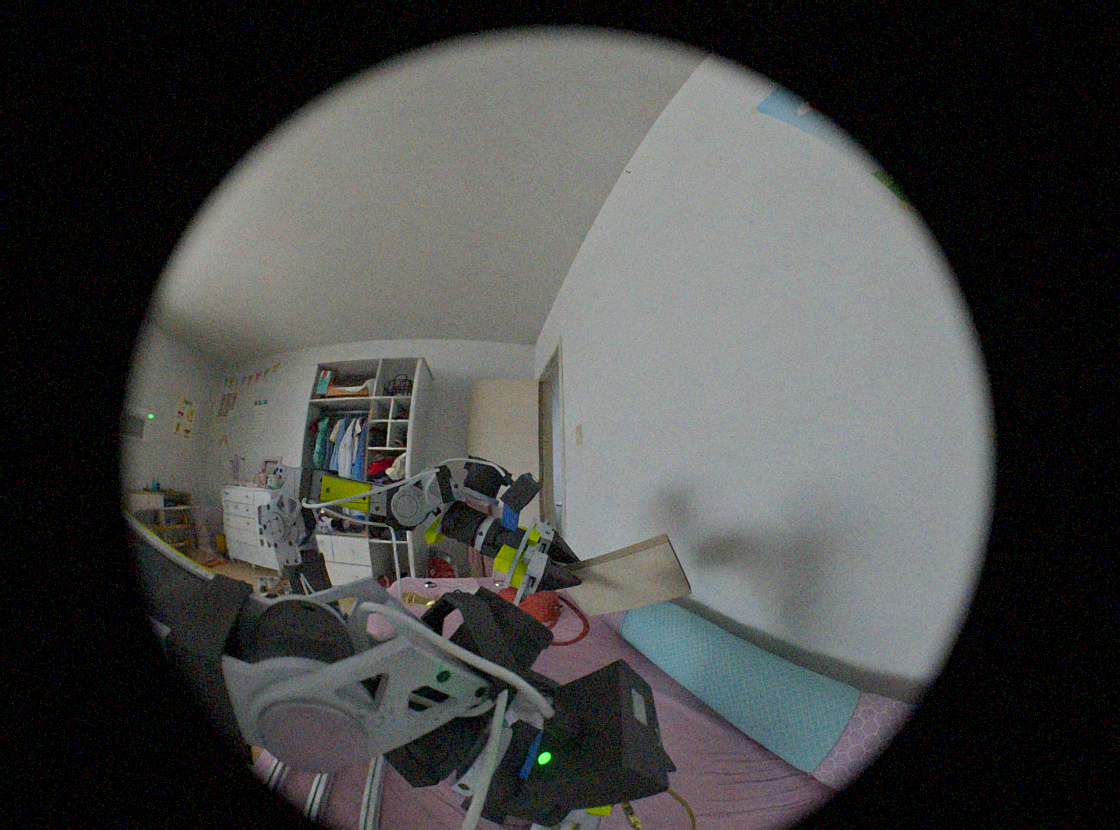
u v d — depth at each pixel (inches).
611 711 2.30
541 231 43.09
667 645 14.30
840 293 5.82
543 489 88.35
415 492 10.91
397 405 68.55
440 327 80.96
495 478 13.19
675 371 23.79
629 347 32.36
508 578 10.30
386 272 46.40
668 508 25.17
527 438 87.97
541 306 75.14
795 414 11.46
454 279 57.01
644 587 10.99
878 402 5.31
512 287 64.36
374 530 58.19
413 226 34.16
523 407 88.99
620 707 2.30
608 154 20.75
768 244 9.51
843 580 6.73
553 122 13.76
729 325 16.04
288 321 45.75
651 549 10.23
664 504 25.87
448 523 11.70
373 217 26.86
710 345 18.62
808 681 4.62
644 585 10.95
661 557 10.15
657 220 21.21
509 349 98.77
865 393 6.12
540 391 92.53
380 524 9.96
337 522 56.22
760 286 11.90
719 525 18.20
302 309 44.52
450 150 16.98
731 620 14.79
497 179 26.67
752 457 15.30
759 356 13.79
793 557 10.90
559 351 64.79
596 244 39.88
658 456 27.20
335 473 11.41
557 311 68.98
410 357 66.28
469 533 11.99
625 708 2.25
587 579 12.08
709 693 8.86
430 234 38.29
